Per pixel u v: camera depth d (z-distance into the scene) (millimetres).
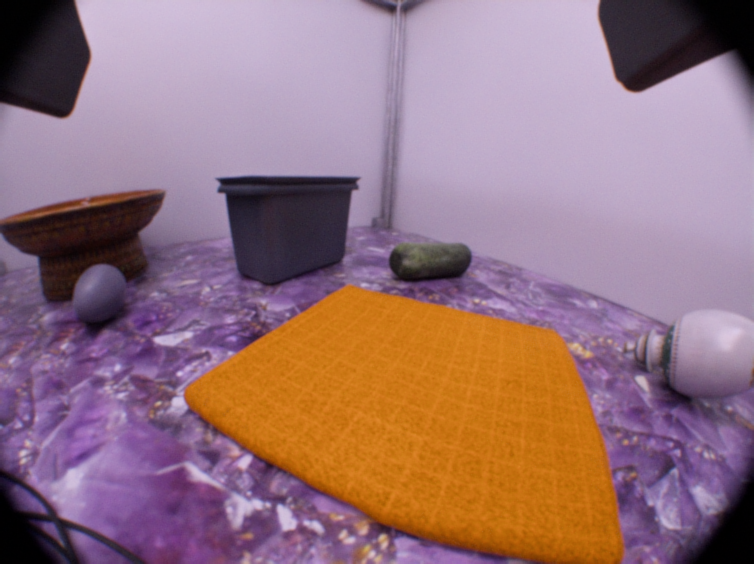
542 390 163
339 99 639
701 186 212
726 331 109
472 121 534
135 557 53
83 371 146
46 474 65
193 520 82
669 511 68
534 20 345
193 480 101
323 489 104
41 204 322
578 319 300
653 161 266
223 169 551
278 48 507
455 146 588
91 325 206
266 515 94
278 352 195
